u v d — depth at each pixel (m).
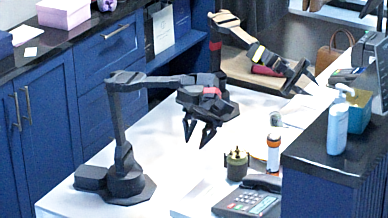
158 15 4.102
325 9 4.783
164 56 4.153
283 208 2.296
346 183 2.138
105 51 3.623
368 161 2.171
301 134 2.302
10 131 3.208
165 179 3.000
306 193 2.227
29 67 3.192
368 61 3.328
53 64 3.332
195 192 2.631
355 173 2.122
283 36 5.015
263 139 2.863
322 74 3.345
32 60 3.197
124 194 2.880
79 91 3.526
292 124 2.979
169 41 4.240
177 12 4.270
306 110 3.063
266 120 3.361
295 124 2.978
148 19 4.046
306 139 2.278
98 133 3.724
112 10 3.609
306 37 4.926
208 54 4.464
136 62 3.839
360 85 2.555
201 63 4.518
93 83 3.597
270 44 5.094
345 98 2.291
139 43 3.819
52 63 3.325
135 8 3.699
